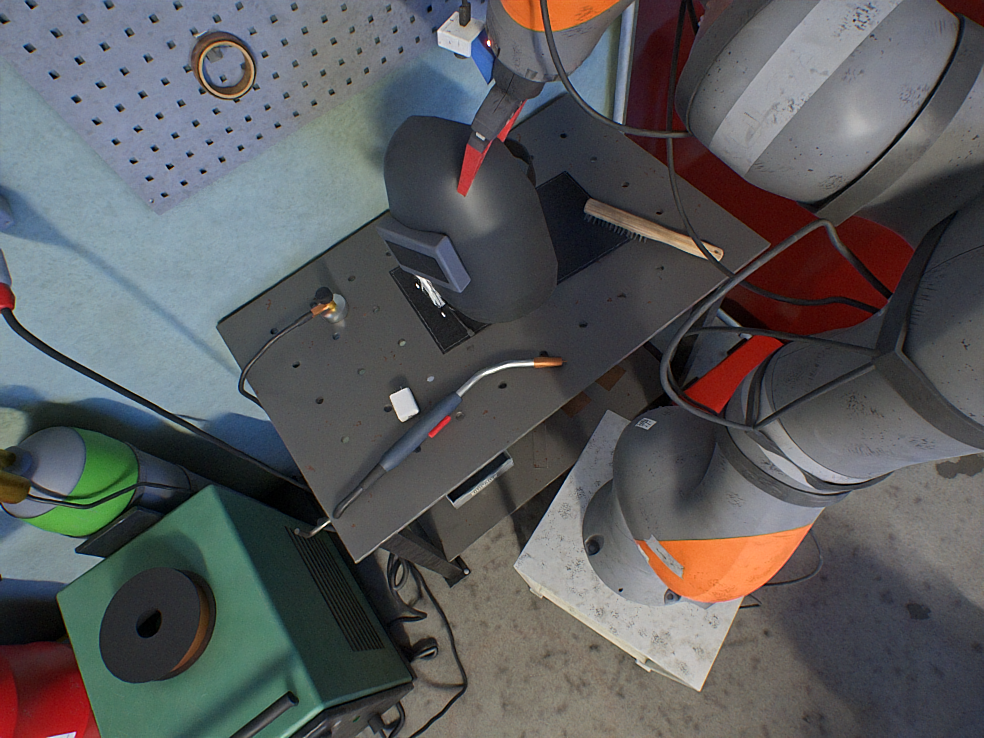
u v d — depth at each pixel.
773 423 0.476
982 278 0.298
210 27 0.805
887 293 0.388
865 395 0.372
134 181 0.895
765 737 1.462
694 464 0.623
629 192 1.200
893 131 0.319
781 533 0.542
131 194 0.921
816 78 0.316
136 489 1.130
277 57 0.892
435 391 1.067
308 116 0.996
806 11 0.311
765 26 0.321
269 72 0.901
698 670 0.919
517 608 1.680
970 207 0.344
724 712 1.498
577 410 1.657
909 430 0.357
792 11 0.314
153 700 1.018
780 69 0.323
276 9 0.841
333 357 1.131
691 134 0.413
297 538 1.445
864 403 0.376
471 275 0.768
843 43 0.308
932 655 1.484
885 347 0.339
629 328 1.064
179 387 1.300
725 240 1.116
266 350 1.134
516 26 0.445
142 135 0.853
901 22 0.303
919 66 0.306
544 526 1.051
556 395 1.028
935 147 0.331
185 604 1.029
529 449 1.638
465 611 1.697
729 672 1.534
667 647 0.939
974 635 1.488
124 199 0.920
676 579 0.634
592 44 0.465
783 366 0.470
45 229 0.879
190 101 0.860
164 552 1.135
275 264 1.212
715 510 0.559
